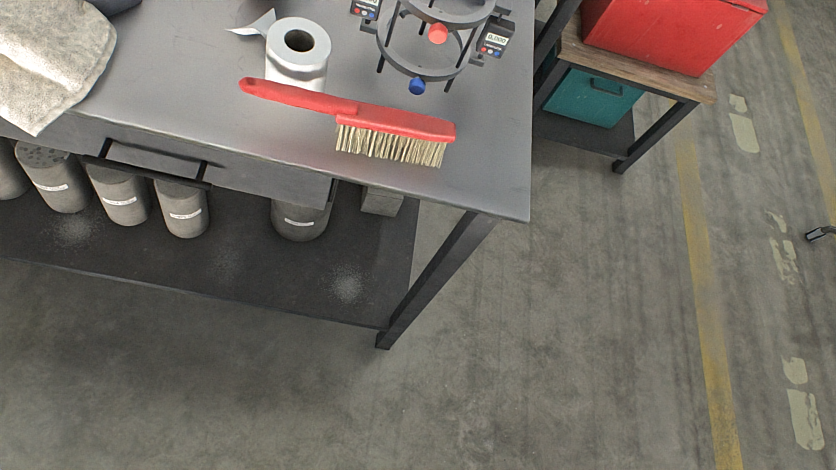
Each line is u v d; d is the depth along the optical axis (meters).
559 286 1.812
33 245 1.247
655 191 2.121
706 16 1.505
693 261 2.021
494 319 1.694
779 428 1.816
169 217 1.263
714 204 2.181
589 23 1.602
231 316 1.478
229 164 0.795
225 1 0.806
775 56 2.756
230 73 0.755
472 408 1.555
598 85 1.863
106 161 0.749
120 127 0.742
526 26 0.971
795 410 1.862
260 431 1.378
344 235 1.474
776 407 1.848
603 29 1.573
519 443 1.550
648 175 2.147
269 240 1.409
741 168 2.319
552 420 1.607
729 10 1.482
